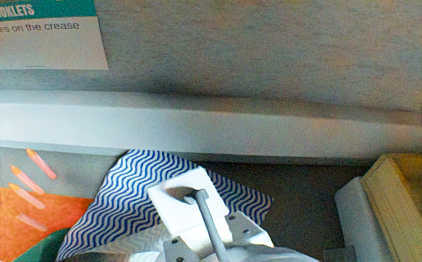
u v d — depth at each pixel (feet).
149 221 1.181
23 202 1.199
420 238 0.685
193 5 0.717
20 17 0.708
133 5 0.714
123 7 0.719
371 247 0.934
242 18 0.752
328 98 1.041
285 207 1.317
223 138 1.114
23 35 0.771
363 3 0.668
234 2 0.705
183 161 1.458
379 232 0.953
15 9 0.680
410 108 1.064
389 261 0.858
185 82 0.993
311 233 1.215
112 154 1.482
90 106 0.958
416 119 1.035
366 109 1.050
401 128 1.020
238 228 0.661
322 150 1.184
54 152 1.460
